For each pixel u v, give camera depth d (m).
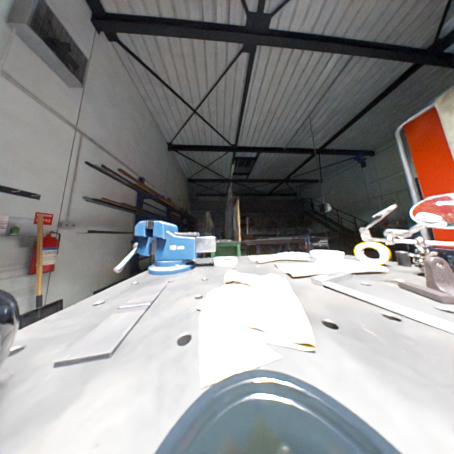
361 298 0.205
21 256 1.228
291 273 0.327
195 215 9.946
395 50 2.529
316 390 0.076
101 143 2.130
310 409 0.071
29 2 1.199
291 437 0.061
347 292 0.225
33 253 1.270
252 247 8.934
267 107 3.683
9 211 1.162
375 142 5.296
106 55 2.242
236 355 0.118
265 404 0.074
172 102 3.460
